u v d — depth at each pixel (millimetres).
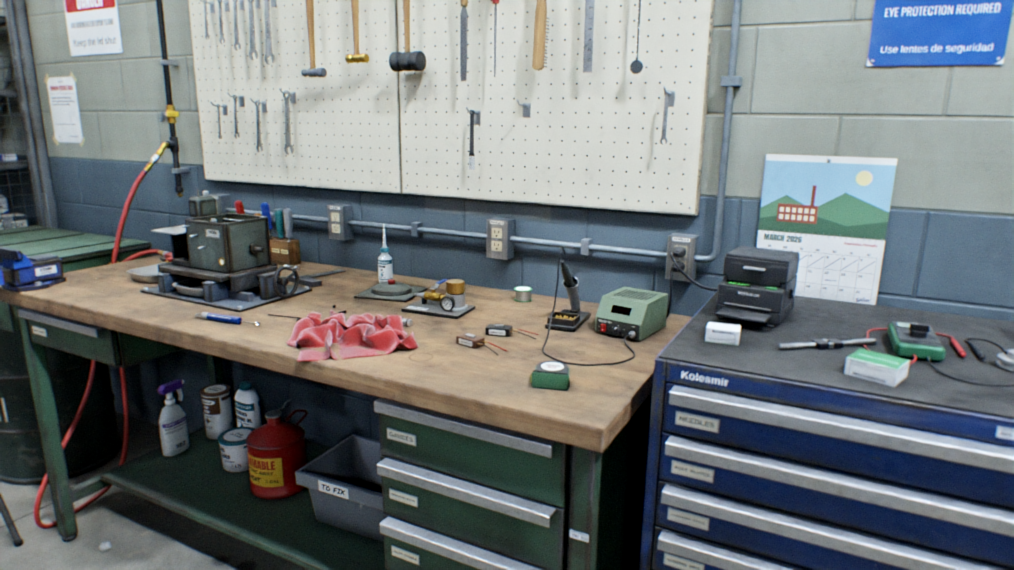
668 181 1711
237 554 2193
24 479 2572
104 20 2647
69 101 2877
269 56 2205
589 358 1454
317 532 2004
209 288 1815
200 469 2352
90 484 2285
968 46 1377
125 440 2517
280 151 2320
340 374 1385
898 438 992
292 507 2131
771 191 1618
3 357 2448
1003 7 1335
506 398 1242
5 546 2208
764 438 1119
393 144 2089
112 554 2180
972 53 1376
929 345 1161
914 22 1412
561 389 1277
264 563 2151
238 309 1764
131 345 1874
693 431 1176
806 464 1097
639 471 1685
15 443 2535
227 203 2518
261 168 2381
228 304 1809
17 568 2102
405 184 2100
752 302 1367
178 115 2436
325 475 2108
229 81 2363
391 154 2101
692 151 1667
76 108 2863
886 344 1255
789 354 1196
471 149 1923
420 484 1357
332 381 1401
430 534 1404
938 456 972
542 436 1182
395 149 2089
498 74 1869
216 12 2321
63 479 2195
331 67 2137
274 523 2045
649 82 1679
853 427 1020
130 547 2218
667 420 1195
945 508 982
